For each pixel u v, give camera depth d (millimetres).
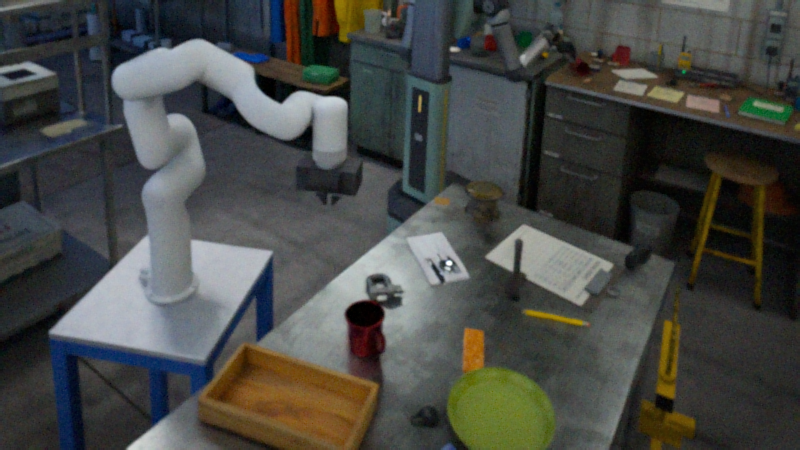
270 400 1160
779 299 2825
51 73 2446
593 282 1531
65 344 1317
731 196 3161
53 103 2453
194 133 1481
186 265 1439
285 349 1299
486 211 1808
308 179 1292
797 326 2655
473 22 2929
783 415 2202
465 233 1749
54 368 1334
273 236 3154
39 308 2267
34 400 2140
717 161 2819
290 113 1239
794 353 2499
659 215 3003
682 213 3205
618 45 3483
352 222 3309
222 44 4571
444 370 1260
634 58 3529
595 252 1684
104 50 2300
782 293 2868
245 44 5471
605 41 3610
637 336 1377
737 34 3205
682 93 3001
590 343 1350
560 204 3227
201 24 5610
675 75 3242
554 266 1607
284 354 1220
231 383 1195
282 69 4266
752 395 2283
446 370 1261
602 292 1514
